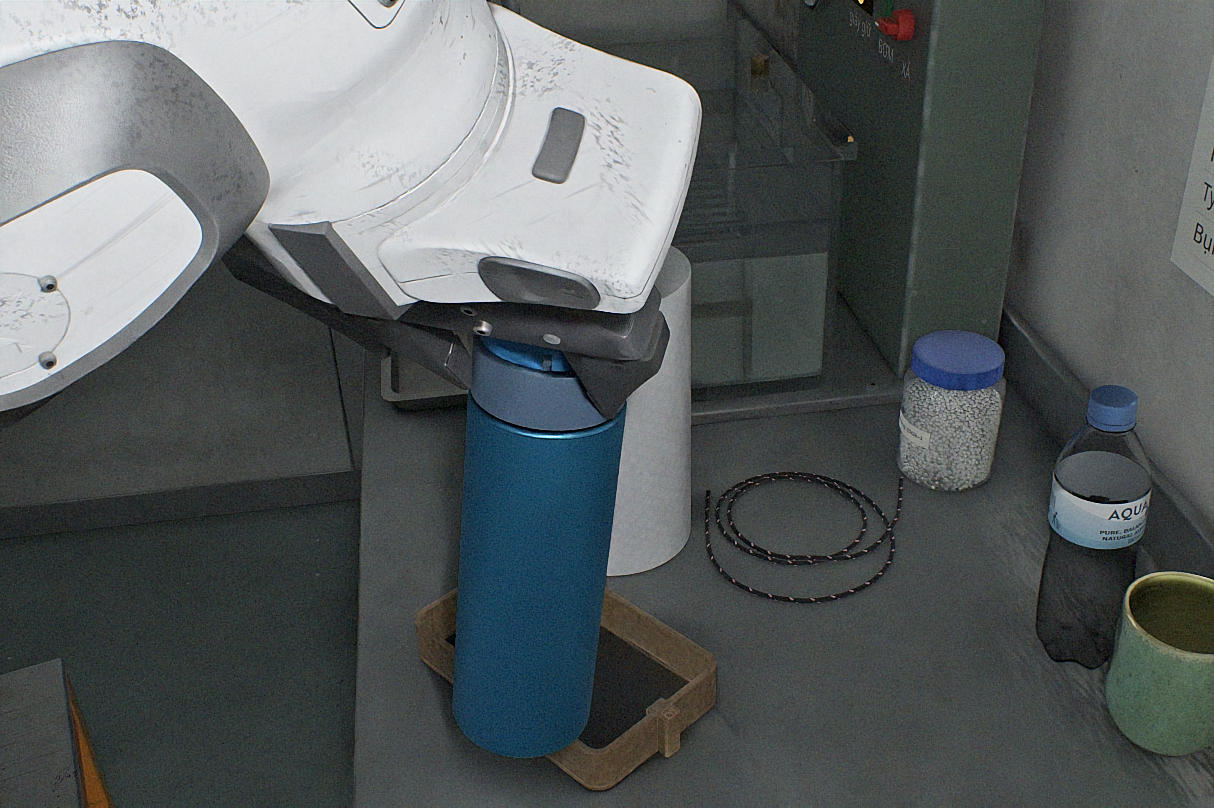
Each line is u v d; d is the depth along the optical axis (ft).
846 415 3.826
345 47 0.870
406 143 0.987
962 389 3.314
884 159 3.802
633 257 1.055
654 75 1.109
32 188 0.766
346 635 7.343
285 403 8.032
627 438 3.014
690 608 3.117
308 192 0.992
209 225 0.875
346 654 7.208
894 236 3.789
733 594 3.155
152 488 8.211
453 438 3.793
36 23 0.754
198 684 7.039
